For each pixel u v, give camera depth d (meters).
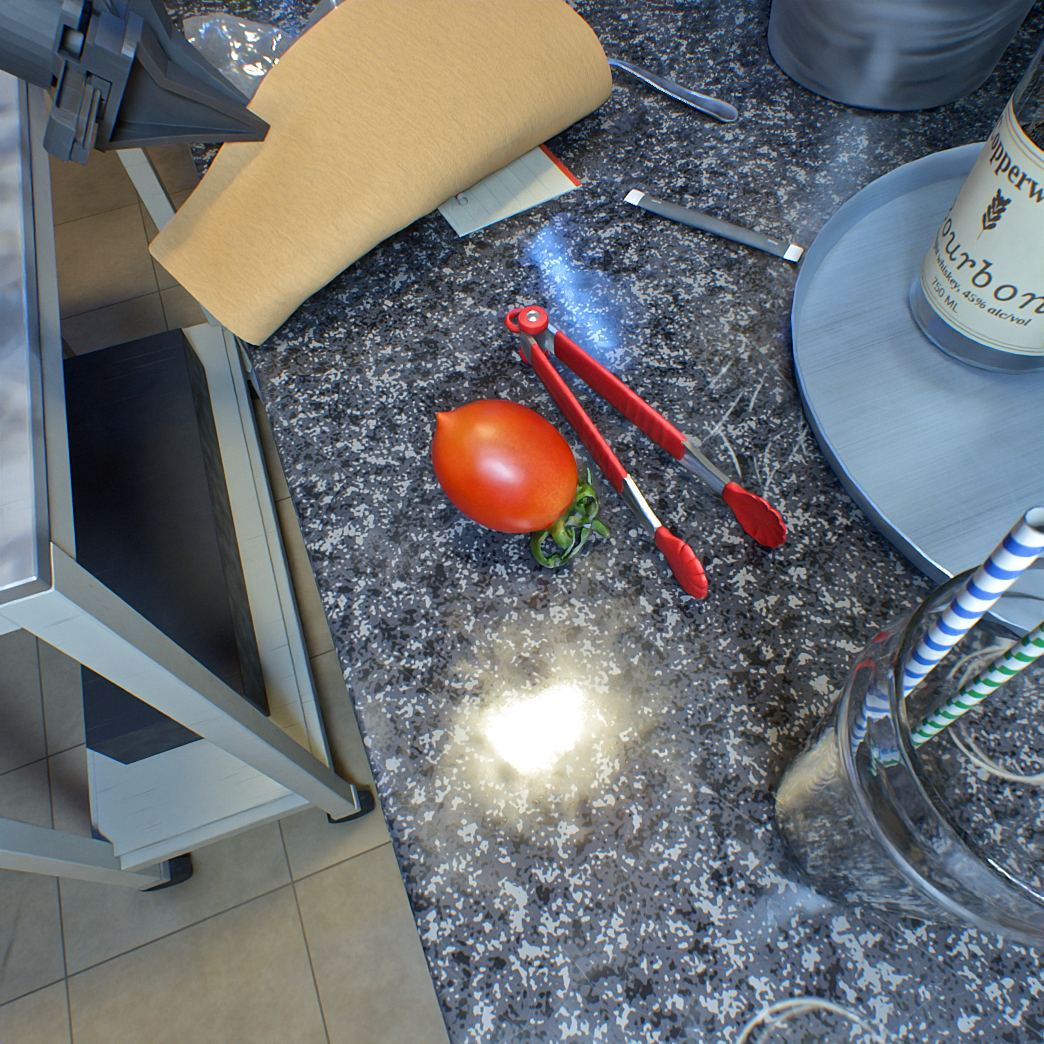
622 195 0.482
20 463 0.451
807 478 0.376
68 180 1.951
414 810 0.307
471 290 0.446
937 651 0.172
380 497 0.379
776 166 0.490
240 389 1.330
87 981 1.080
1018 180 0.325
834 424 0.387
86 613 0.459
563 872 0.294
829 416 0.390
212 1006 1.060
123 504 1.087
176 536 1.058
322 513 0.376
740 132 0.508
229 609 1.002
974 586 0.149
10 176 0.582
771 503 0.370
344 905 1.116
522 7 0.459
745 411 0.397
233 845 1.161
